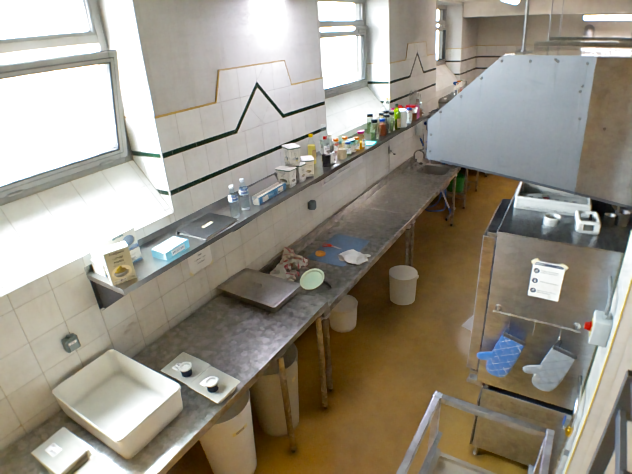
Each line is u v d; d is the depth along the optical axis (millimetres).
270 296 2913
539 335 2225
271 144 3355
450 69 7869
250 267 3397
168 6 2332
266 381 2830
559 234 2049
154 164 2551
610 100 1710
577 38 3605
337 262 3684
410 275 4468
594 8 6327
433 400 1385
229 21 2750
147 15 2231
